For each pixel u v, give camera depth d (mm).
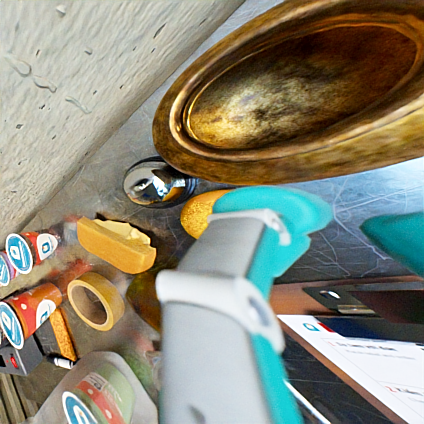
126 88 285
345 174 170
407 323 201
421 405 214
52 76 204
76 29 177
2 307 469
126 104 321
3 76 177
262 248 64
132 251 298
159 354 340
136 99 323
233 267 56
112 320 362
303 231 84
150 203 284
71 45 187
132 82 280
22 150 284
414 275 200
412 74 130
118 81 263
